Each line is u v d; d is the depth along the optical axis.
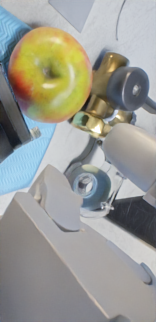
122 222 0.700
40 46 0.218
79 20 0.291
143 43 0.383
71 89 0.227
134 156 0.129
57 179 0.099
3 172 0.311
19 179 0.332
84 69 0.226
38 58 0.221
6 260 0.068
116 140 0.134
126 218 0.693
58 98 0.226
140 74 0.296
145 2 0.349
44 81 0.226
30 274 0.063
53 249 0.060
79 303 0.055
